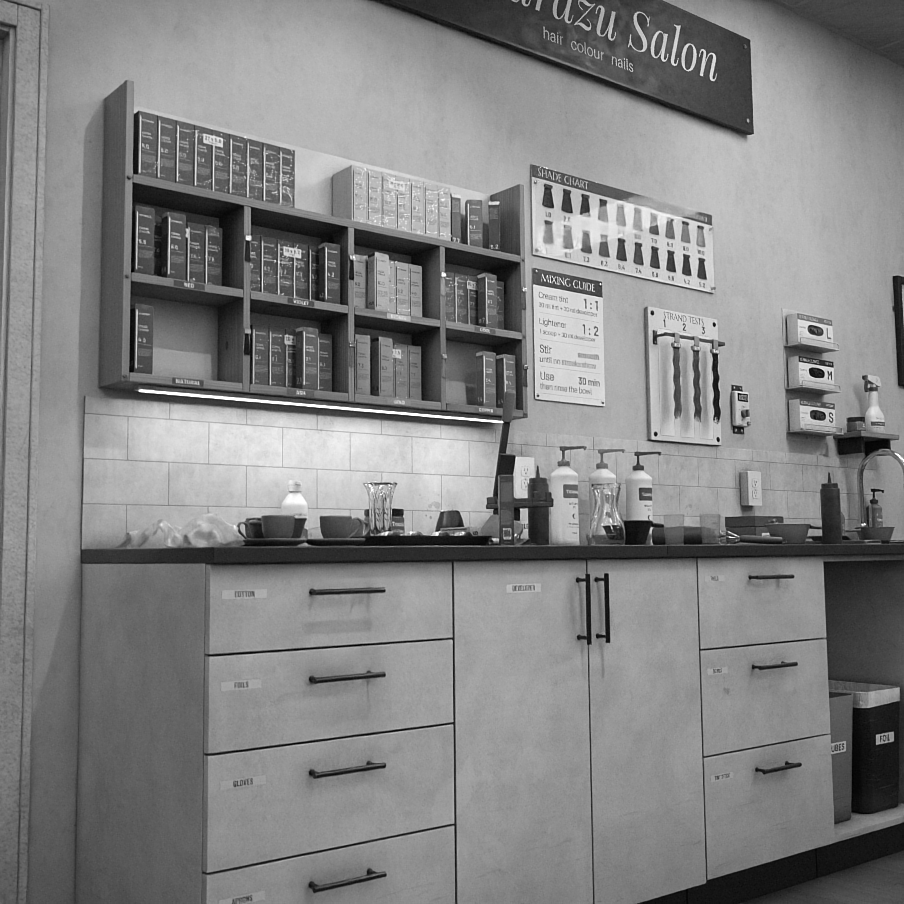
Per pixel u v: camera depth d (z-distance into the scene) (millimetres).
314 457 2842
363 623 2166
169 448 2599
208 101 2745
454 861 2256
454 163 3226
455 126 3240
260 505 2735
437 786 2245
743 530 3693
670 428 3697
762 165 4171
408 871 2184
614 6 3674
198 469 2640
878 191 4672
